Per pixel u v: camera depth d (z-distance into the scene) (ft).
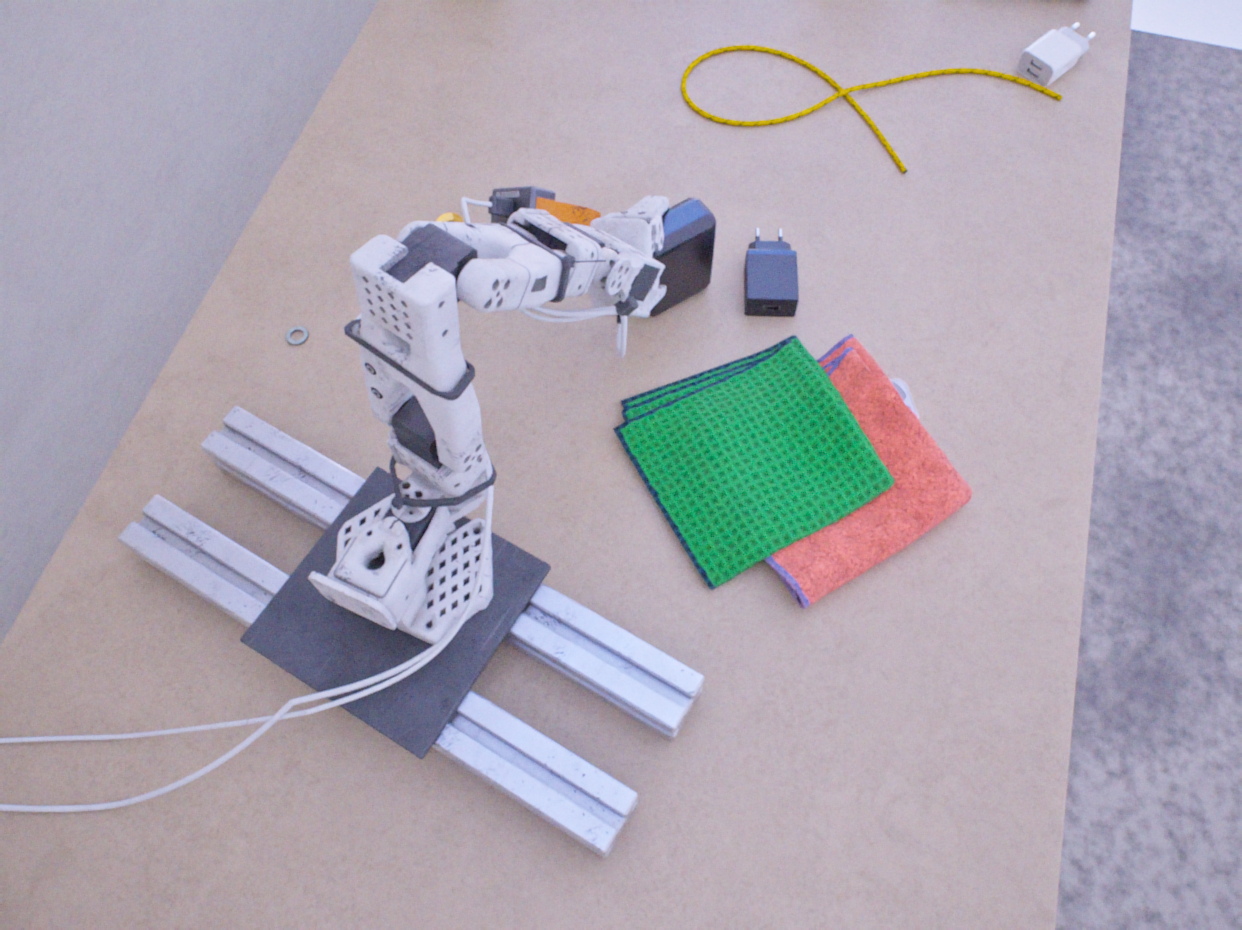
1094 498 5.319
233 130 3.277
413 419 1.859
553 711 2.180
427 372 1.635
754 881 2.018
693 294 2.648
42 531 2.889
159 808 2.098
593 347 2.612
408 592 1.975
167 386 2.575
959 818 2.067
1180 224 6.155
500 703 2.189
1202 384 5.631
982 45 3.103
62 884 2.033
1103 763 4.695
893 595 2.290
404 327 1.576
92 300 2.844
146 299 3.072
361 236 2.792
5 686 2.222
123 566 2.349
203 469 2.463
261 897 2.017
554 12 3.199
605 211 2.820
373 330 1.651
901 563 2.325
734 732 2.154
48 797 2.112
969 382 2.547
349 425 2.515
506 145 2.940
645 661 2.093
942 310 2.650
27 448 2.747
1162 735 4.750
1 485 2.689
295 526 2.390
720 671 2.215
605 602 2.292
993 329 2.620
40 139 2.517
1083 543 2.342
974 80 3.035
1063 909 4.413
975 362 2.574
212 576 2.194
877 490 2.305
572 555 2.346
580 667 2.089
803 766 2.119
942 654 2.225
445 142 2.949
